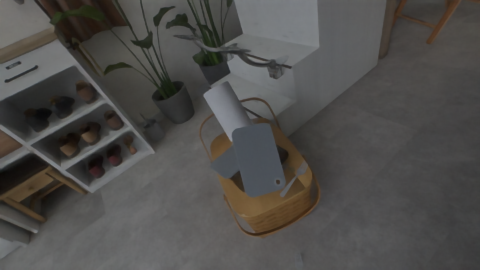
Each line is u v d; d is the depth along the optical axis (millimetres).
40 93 1324
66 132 1490
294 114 1228
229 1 1616
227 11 1620
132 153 1516
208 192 1183
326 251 834
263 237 918
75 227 1273
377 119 1212
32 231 1311
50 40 988
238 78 1544
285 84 1178
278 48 1226
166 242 1046
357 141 1147
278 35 1283
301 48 1149
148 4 1450
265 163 770
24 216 1311
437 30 1494
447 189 868
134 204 1271
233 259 907
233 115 903
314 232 893
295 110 1217
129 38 1472
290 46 1201
